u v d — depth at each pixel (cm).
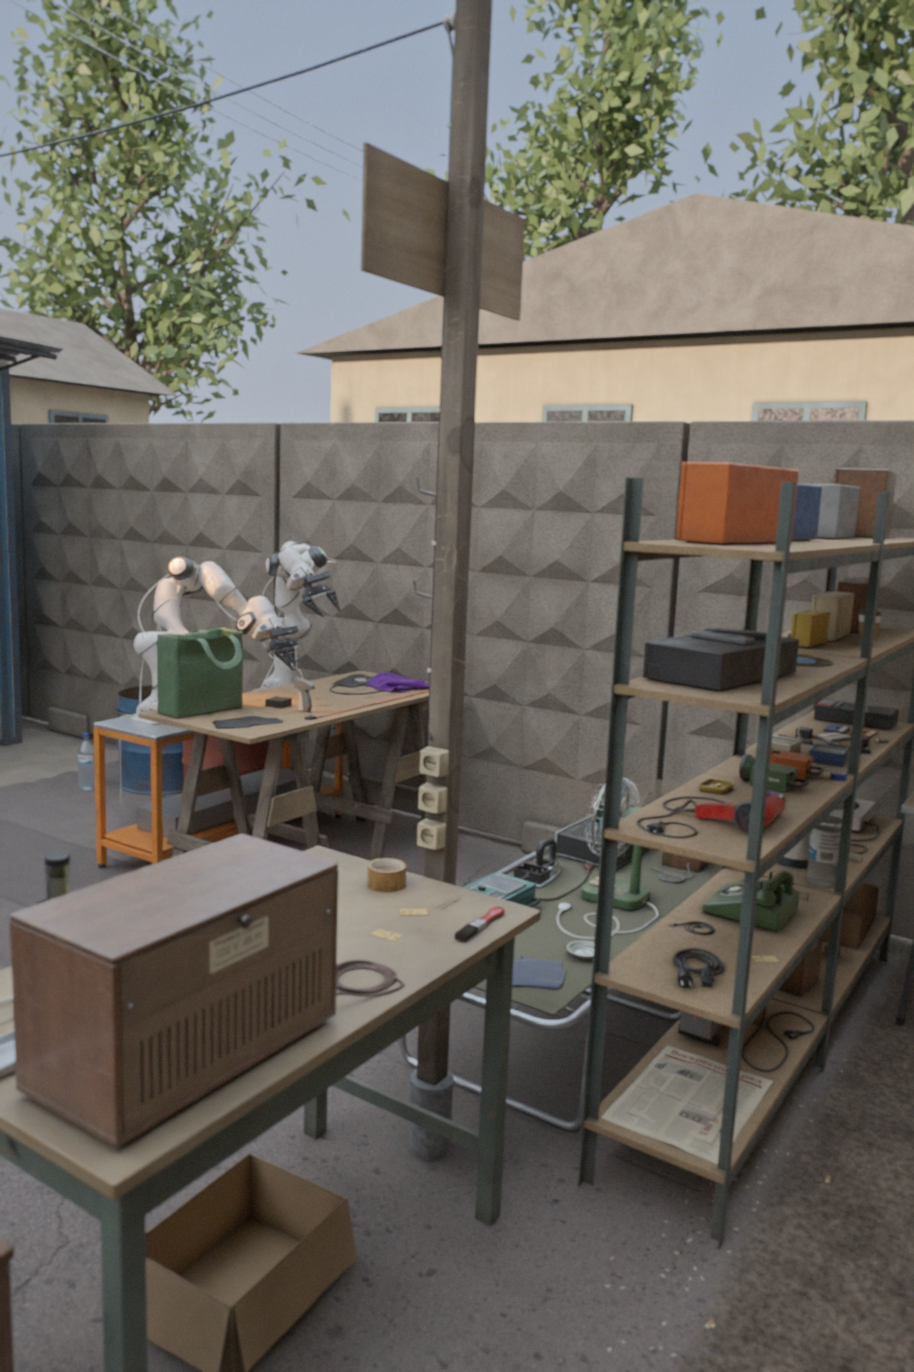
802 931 272.2
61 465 642.4
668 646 232.8
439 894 235.4
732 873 312.8
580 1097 269.9
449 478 232.3
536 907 316.2
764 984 241.2
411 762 470.7
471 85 217.1
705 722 428.3
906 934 395.9
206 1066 152.2
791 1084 274.6
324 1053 168.5
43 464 650.2
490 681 484.1
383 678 480.5
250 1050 160.0
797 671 259.7
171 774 552.0
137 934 142.0
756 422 403.6
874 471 326.1
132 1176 136.6
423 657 507.6
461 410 228.4
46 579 667.3
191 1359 193.2
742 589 413.8
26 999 147.3
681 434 421.0
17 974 147.8
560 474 451.1
